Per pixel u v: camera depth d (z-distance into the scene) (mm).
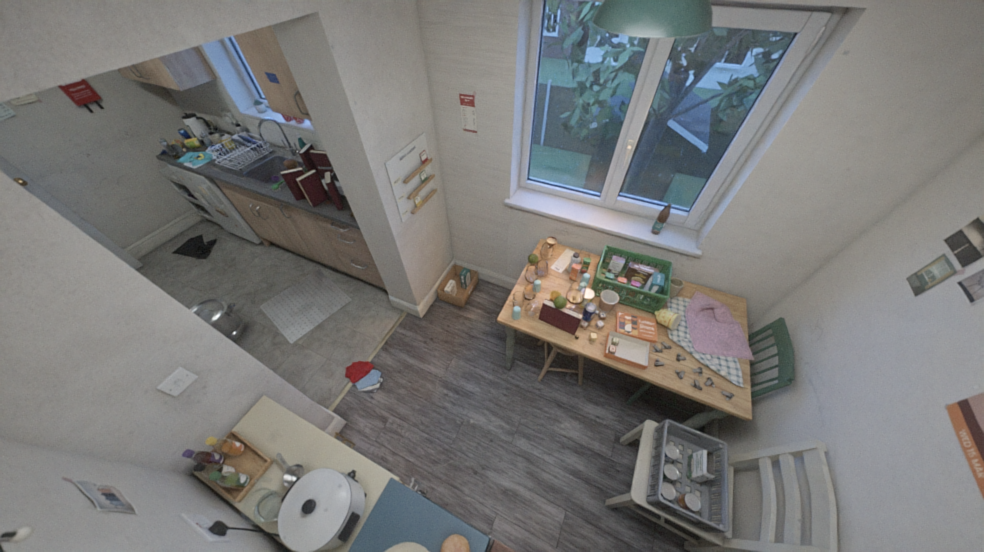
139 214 3185
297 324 2716
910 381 1021
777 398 1575
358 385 2331
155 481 1060
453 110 1877
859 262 1382
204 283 3042
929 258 1099
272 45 1740
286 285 3003
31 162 2509
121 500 830
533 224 2241
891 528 932
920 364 1010
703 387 1548
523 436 2107
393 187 1828
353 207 1974
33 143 2488
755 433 1640
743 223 1613
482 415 2199
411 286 2422
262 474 1239
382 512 1030
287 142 2642
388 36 1461
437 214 2420
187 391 1167
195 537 881
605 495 1888
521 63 1602
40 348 803
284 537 978
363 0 1289
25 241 728
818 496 1125
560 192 2150
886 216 1331
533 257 2046
